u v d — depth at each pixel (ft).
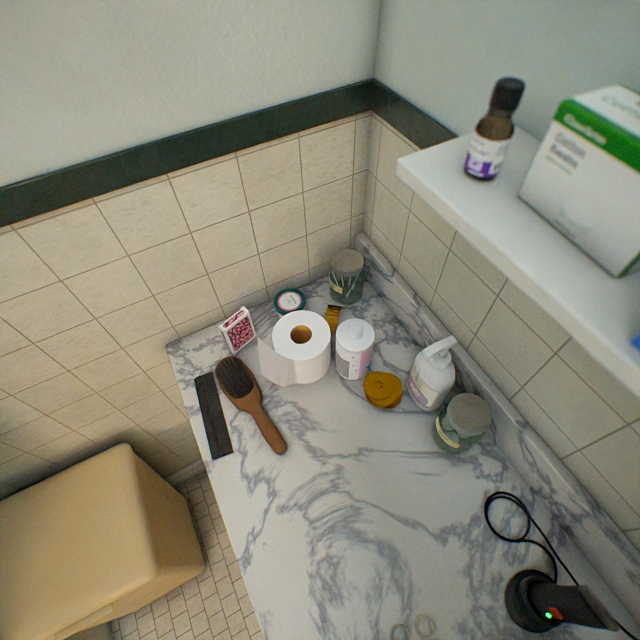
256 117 1.783
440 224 1.960
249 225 2.274
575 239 0.972
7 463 2.800
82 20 1.262
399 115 1.861
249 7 1.466
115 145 1.596
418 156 1.237
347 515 2.021
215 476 2.156
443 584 1.831
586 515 1.737
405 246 2.363
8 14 1.164
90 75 1.381
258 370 2.543
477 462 2.158
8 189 1.499
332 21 1.651
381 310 2.800
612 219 0.865
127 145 1.619
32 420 2.591
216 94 1.644
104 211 1.781
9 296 1.855
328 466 2.172
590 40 1.028
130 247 1.989
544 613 1.608
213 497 4.539
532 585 1.722
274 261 2.612
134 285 2.182
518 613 1.724
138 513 2.824
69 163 1.560
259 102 1.761
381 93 1.917
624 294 0.887
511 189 1.125
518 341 1.783
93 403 2.779
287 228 2.444
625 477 1.528
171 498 3.861
